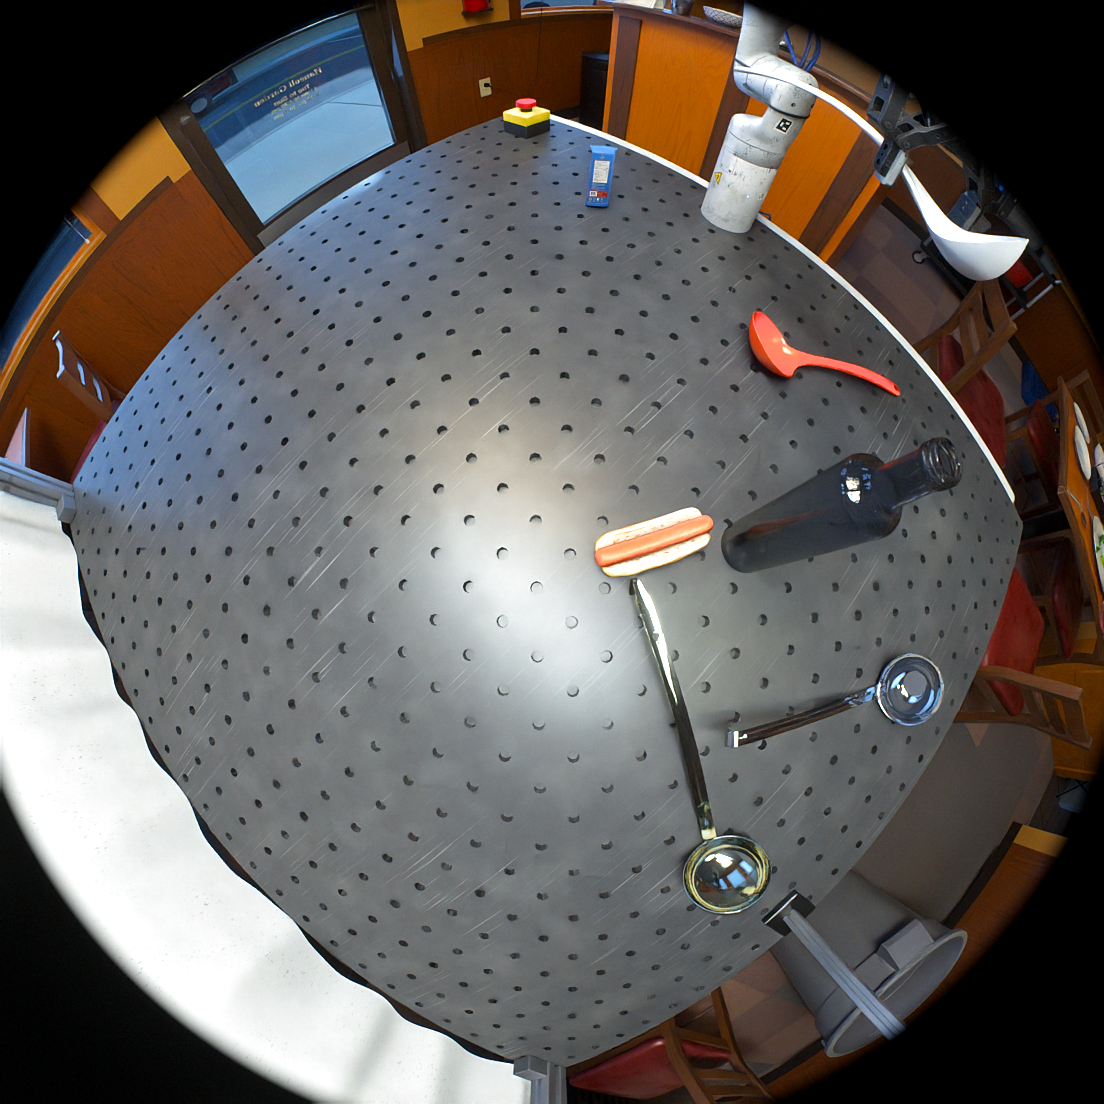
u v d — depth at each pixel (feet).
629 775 1.272
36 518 1.168
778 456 1.437
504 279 1.554
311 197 4.024
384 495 1.410
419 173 1.709
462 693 1.312
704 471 1.425
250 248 3.813
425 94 3.344
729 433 1.448
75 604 1.288
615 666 1.326
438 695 1.311
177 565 1.370
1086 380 1.733
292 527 1.393
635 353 1.496
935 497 1.424
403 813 1.246
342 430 1.449
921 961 1.580
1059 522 2.307
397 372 1.484
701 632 1.342
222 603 1.349
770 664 1.325
